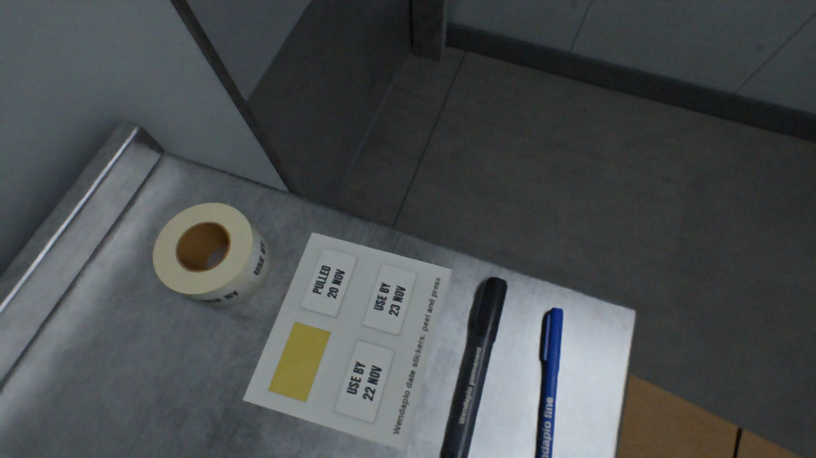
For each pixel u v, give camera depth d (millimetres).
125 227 364
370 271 347
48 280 323
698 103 1444
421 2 1369
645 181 1370
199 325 331
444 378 315
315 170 1094
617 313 334
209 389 313
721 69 1321
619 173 1382
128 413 307
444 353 322
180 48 416
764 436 1080
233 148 546
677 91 1431
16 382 315
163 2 382
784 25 1150
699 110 1468
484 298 325
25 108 303
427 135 1442
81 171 358
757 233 1298
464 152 1415
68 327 331
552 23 1378
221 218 319
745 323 1191
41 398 311
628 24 1294
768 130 1447
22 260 310
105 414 306
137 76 380
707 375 1137
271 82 782
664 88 1437
